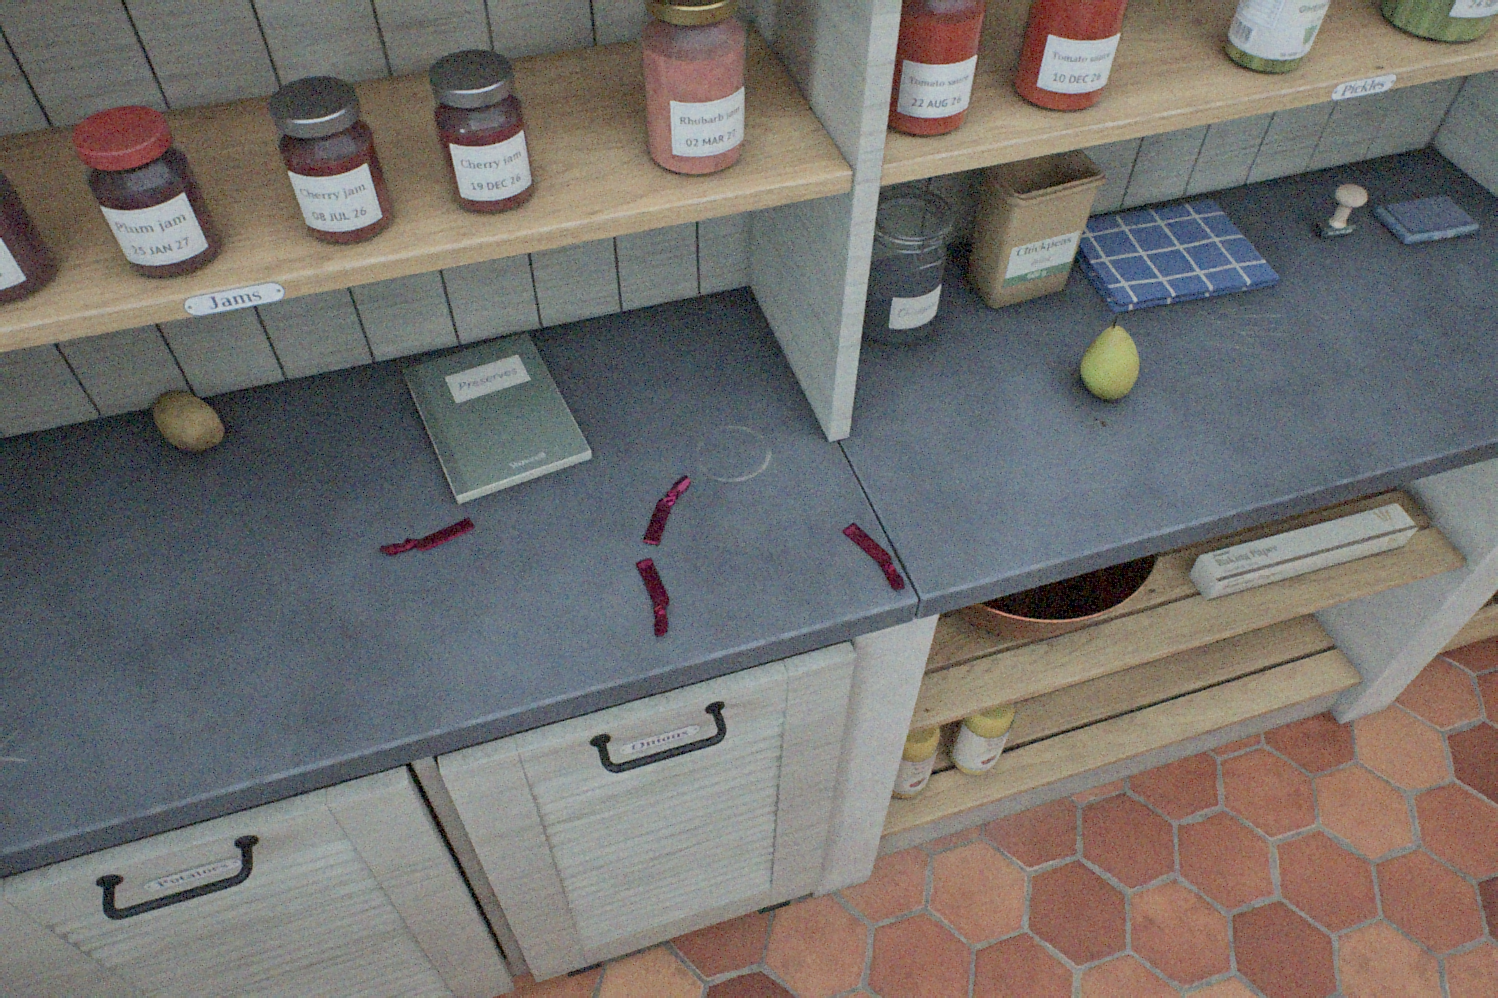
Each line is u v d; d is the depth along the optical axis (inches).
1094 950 66.86
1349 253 56.06
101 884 39.31
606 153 37.57
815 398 47.65
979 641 59.04
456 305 49.14
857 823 61.16
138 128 30.70
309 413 48.06
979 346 51.30
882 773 56.94
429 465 46.22
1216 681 73.13
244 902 44.28
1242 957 66.69
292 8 37.77
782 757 49.97
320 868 44.18
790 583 42.58
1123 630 59.60
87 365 45.51
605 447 46.99
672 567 43.00
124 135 30.47
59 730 38.25
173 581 42.31
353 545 43.51
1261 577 60.60
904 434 47.67
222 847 40.40
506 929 56.92
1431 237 56.45
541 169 36.93
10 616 41.21
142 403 47.73
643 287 51.75
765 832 56.66
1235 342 51.68
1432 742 76.02
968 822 70.65
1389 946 67.21
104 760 37.55
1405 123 60.10
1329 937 67.52
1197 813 72.56
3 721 38.44
